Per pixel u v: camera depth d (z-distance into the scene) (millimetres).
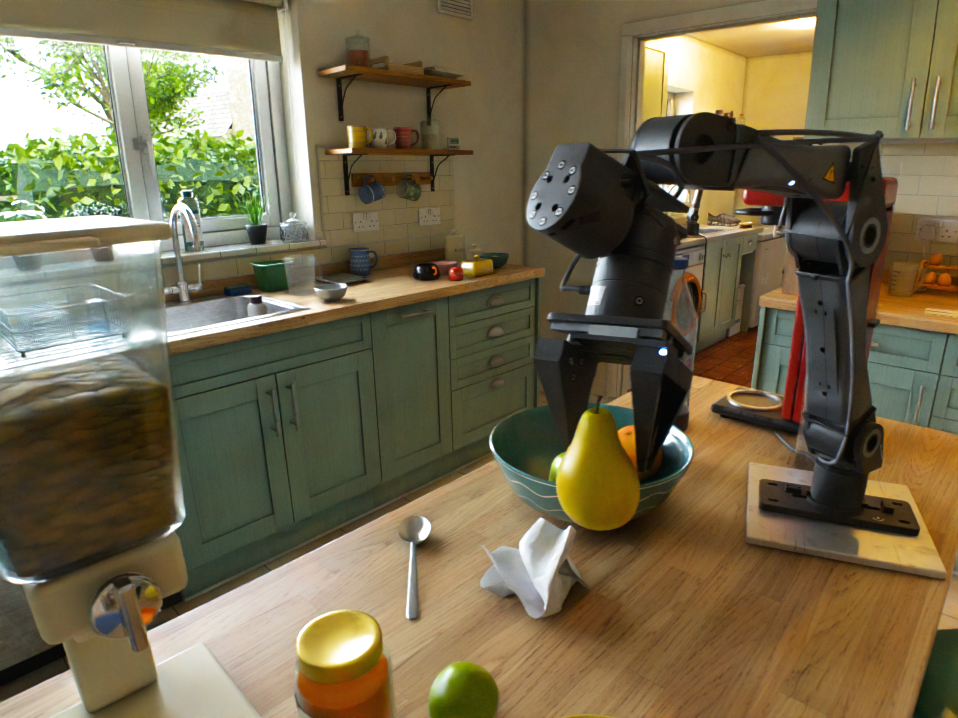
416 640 592
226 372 1885
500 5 3181
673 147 480
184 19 2163
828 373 691
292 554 2244
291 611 632
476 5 3061
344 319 2163
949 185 2208
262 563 2179
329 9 2486
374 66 2701
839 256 609
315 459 2198
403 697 525
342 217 2730
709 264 4406
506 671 552
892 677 529
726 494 852
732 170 499
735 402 1111
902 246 2362
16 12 1797
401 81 2713
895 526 727
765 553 717
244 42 2340
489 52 3192
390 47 2741
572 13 3130
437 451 2654
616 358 512
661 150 462
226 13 2268
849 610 616
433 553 731
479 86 3189
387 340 2337
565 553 624
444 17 2929
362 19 2607
